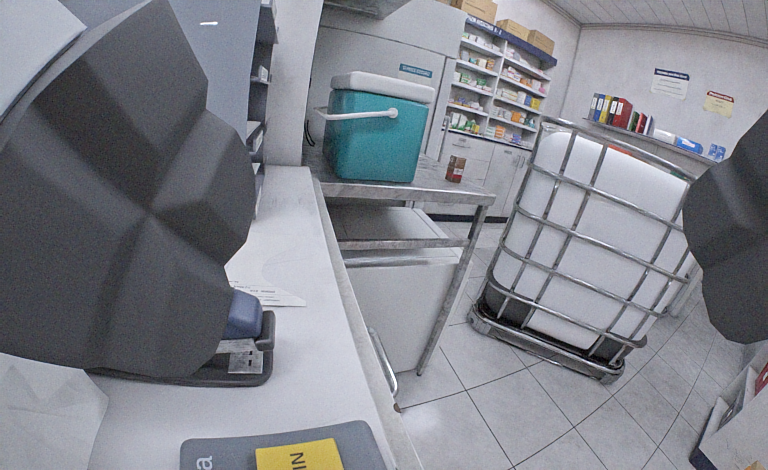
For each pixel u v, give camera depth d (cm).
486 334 143.3
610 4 185.4
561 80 297.0
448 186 75.4
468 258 86.4
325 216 39.2
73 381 6.3
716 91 135.1
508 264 131.6
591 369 127.4
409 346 104.6
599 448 81.9
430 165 97.6
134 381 10.1
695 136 165.4
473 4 199.9
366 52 93.1
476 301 154.3
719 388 102.8
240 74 21.1
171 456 7.8
